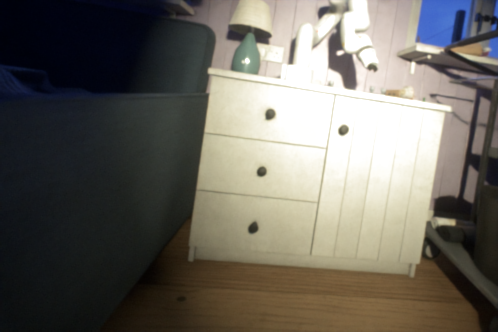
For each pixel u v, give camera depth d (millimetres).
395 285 790
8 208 268
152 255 631
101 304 452
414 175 802
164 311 585
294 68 908
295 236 768
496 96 1003
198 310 601
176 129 656
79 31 877
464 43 840
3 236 267
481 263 720
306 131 757
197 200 731
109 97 402
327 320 628
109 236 446
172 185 689
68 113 324
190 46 924
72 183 347
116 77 870
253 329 575
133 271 549
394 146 790
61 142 320
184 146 731
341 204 784
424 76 1208
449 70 1221
